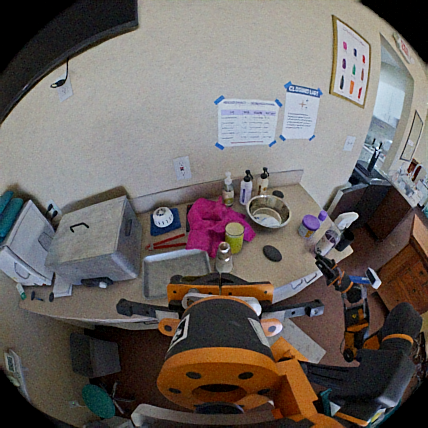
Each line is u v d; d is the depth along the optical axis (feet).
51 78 0.570
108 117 1.372
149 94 1.349
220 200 2.392
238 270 1.855
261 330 0.226
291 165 2.653
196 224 2.203
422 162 5.194
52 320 1.994
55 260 1.223
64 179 1.672
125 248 1.589
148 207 2.531
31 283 1.378
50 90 0.687
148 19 0.575
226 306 0.263
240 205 2.596
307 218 2.019
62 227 1.577
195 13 0.641
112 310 1.489
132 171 2.034
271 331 0.294
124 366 2.748
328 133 2.218
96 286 1.680
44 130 1.015
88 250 1.336
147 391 2.311
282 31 0.867
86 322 3.060
